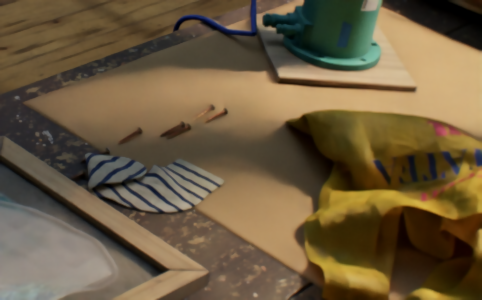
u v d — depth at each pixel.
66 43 3.462
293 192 1.259
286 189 1.262
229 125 1.366
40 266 1.065
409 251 1.191
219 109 1.396
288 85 1.474
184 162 1.278
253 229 1.189
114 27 3.598
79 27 3.566
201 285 1.072
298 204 1.240
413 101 1.479
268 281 1.117
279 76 1.471
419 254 1.189
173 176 1.245
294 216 1.219
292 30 1.522
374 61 1.524
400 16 1.710
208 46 1.541
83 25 3.582
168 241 1.152
